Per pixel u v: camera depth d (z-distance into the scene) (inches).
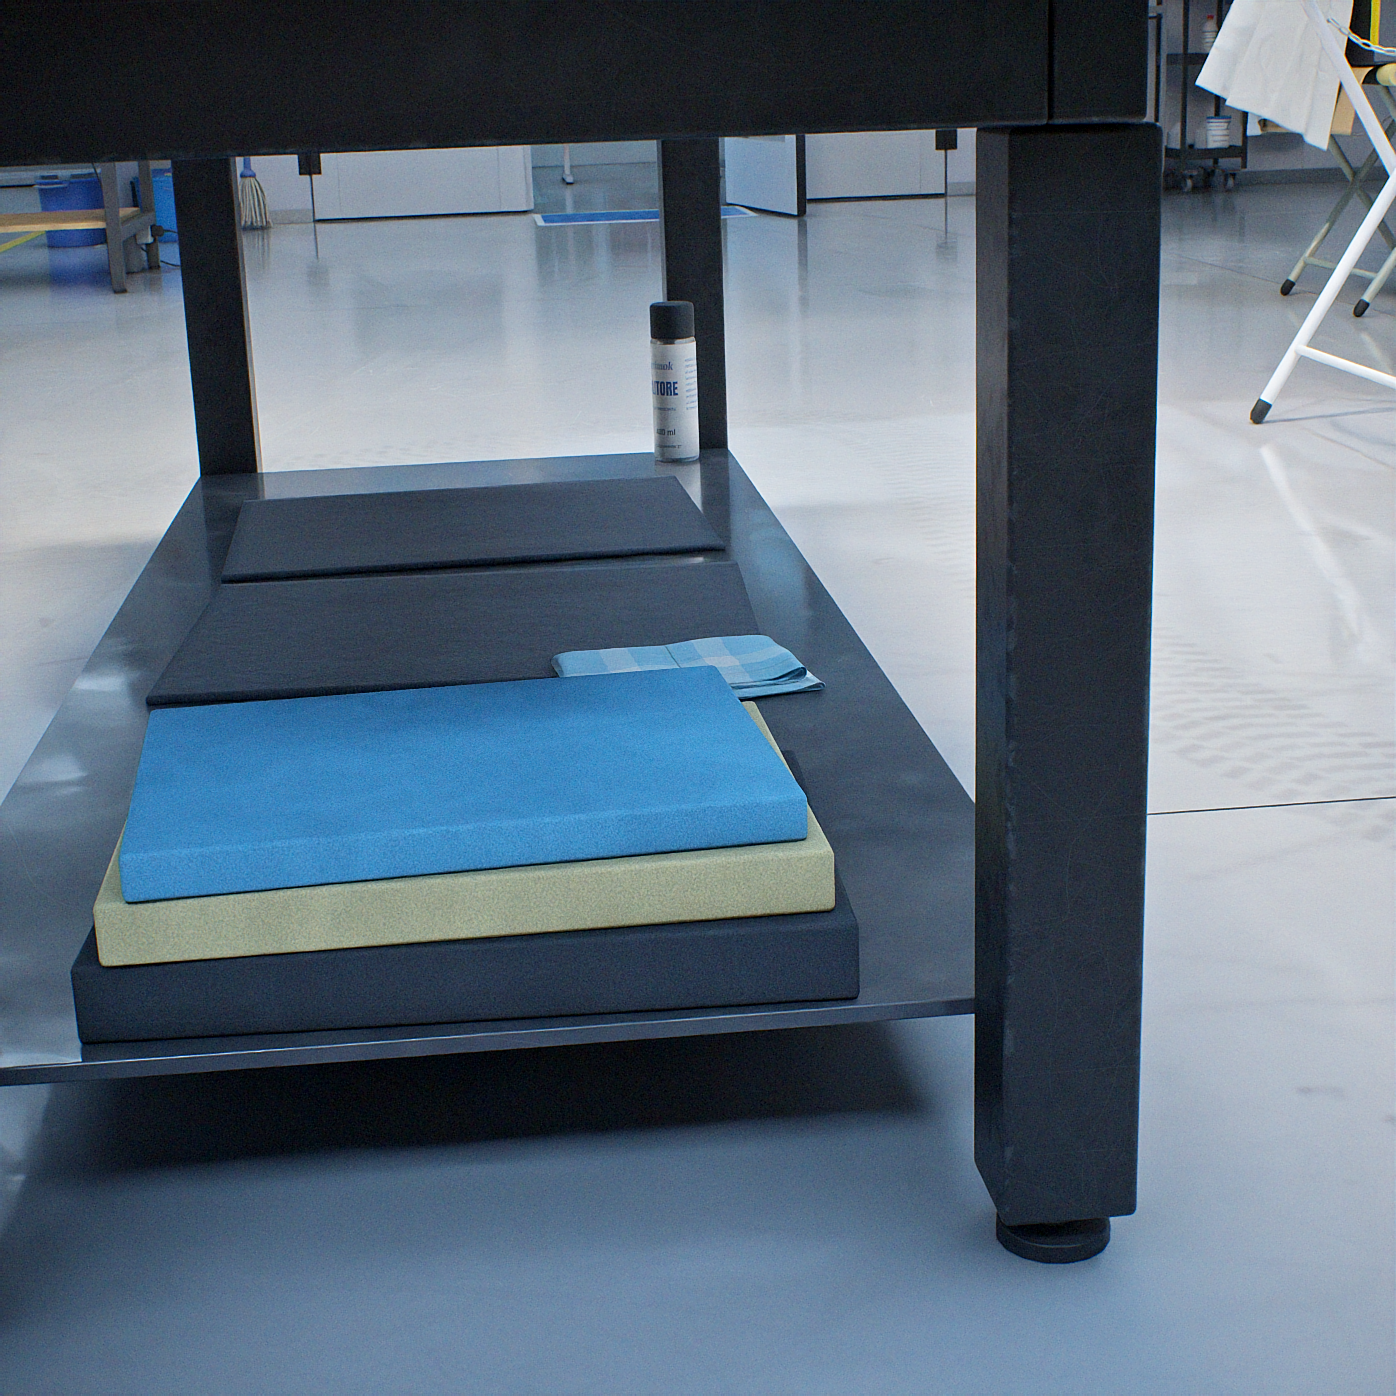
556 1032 50.90
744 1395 46.14
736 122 41.60
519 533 102.56
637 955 51.03
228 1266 51.77
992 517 46.70
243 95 40.54
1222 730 88.83
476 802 51.84
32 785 69.39
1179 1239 51.51
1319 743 86.80
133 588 95.13
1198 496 133.49
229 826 50.78
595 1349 47.97
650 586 91.26
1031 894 47.71
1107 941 48.21
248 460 120.87
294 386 191.48
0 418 179.85
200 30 40.15
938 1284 50.02
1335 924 69.26
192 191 116.64
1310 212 335.50
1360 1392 45.44
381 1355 48.00
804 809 51.74
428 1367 47.51
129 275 299.63
